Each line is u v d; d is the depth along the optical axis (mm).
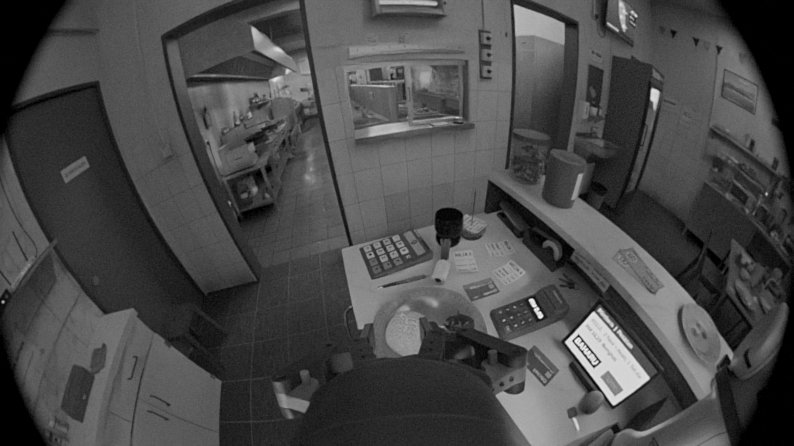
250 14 2532
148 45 595
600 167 2250
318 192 3172
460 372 63
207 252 1613
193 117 1117
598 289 479
